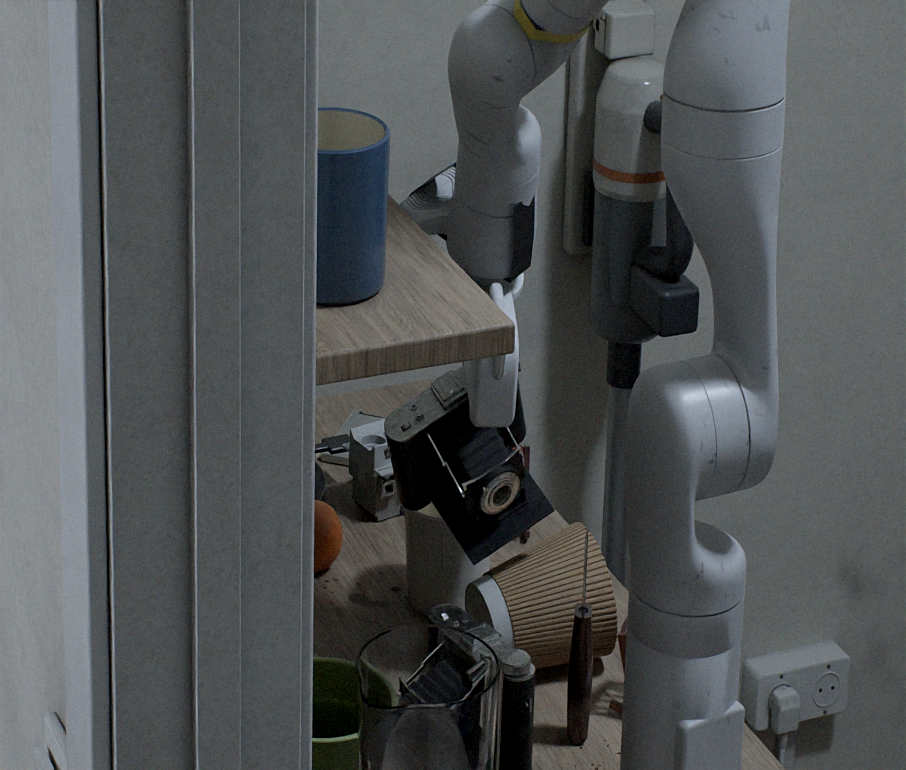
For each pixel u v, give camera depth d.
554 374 3.375
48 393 1.702
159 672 1.639
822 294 3.501
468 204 2.255
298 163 1.569
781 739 3.629
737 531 3.567
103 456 1.585
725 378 2.087
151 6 1.502
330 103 3.135
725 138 2.002
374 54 3.138
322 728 2.211
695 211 2.036
